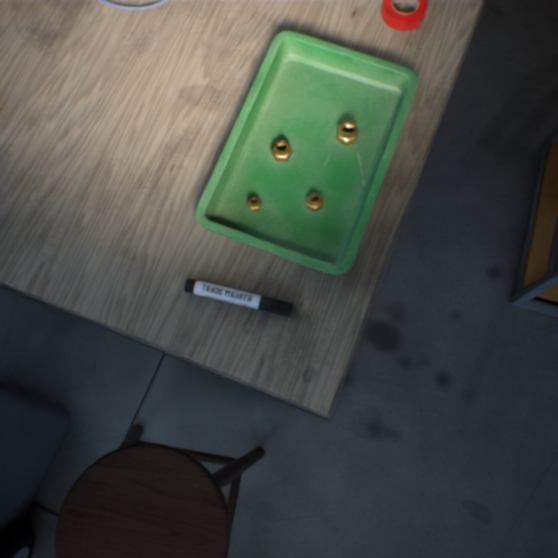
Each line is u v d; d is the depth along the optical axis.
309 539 1.384
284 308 0.698
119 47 0.818
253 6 0.835
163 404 1.471
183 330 0.709
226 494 1.412
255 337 0.706
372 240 0.738
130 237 0.742
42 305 1.543
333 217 0.743
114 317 0.714
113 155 0.773
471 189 1.622
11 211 0.753
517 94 1.701
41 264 0.733
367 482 1.417
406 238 1.585
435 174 1.635
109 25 0.828
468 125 1.675
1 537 1.249
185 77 0.804
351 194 0.751
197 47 0.817
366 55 0.771
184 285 0.724
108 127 0.784
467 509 1.399
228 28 0.825
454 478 1.418
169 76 0.805
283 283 0.724
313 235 0.736
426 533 1.385
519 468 1.423
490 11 1.779
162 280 0.726
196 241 0.740
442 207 1.608
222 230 0.706
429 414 1.459
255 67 0.808
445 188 1.623
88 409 1.469
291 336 0.706
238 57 0.812
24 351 1.510
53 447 1.377
